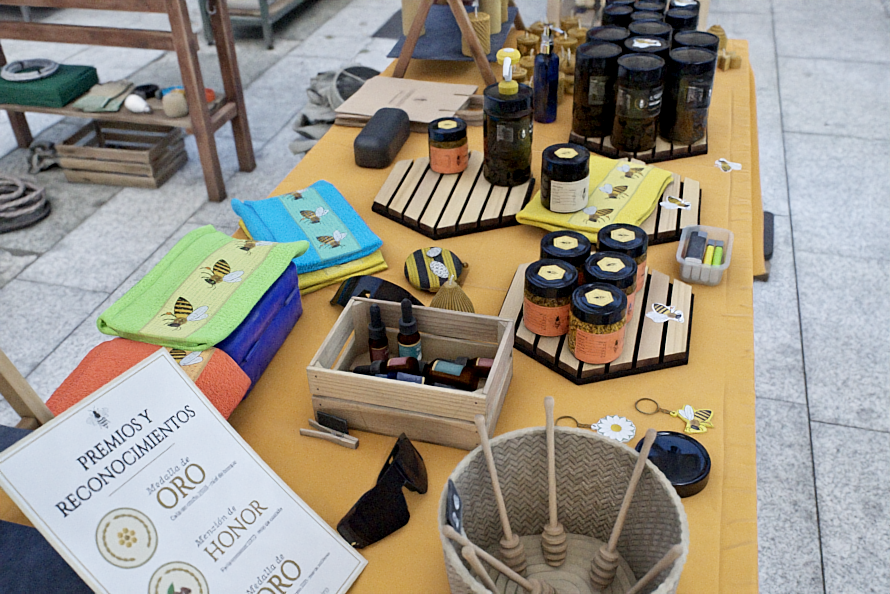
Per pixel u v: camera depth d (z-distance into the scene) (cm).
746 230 134.1
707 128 163.3
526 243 133.0
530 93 136.8
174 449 79.6
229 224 292.7
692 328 114.1
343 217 134.1
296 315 117.0
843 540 177.2
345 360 106.7
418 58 184.5
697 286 122.0
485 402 91.7
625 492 80.6
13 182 311.9
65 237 289.1
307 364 110.6
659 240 131.0
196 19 483.8
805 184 302.6
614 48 153.0
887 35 425.0
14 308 255.8
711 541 85.7
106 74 416.3
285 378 108.5
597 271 108.3
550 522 81.8
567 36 194.3
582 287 105.4
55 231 292.8
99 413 76.4
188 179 321.3
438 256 125.7
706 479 90.7
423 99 174.6
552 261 110.6
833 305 243.5
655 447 93.8
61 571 77.4
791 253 266.5
